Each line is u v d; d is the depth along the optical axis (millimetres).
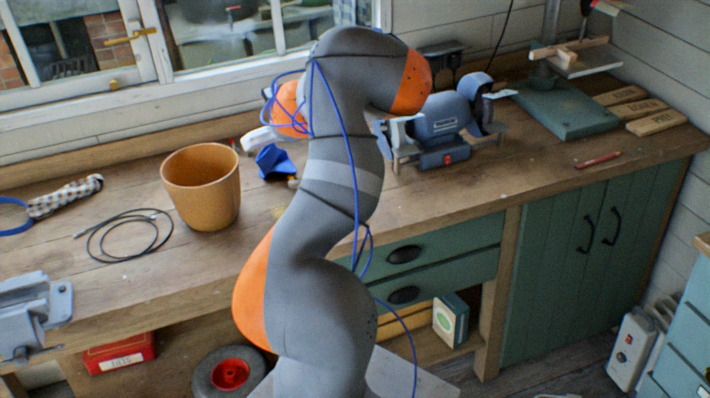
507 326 1981
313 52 1008
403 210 1575
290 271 957
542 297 1952
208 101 1830
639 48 1943
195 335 2130
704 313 1426
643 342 1869
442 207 1576
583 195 1725
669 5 1791
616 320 2206
